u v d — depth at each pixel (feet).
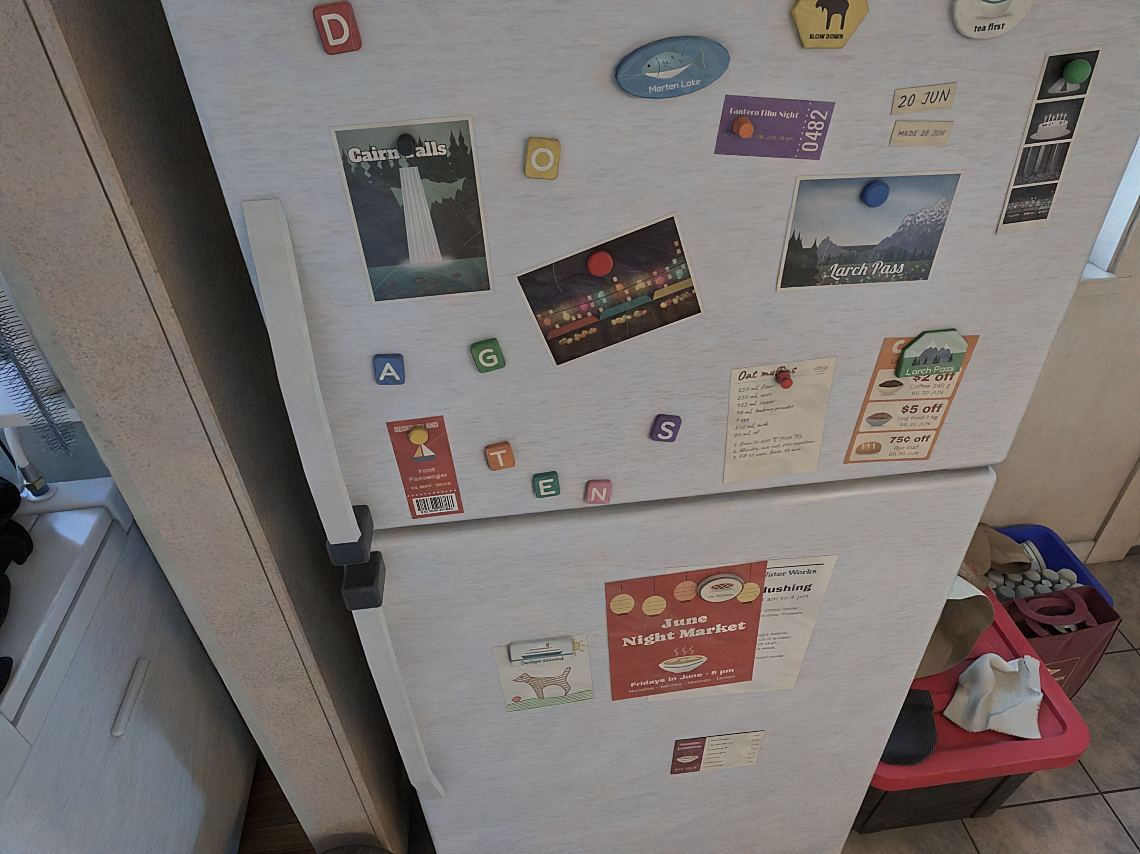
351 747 4.179
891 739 4.739
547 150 1.896
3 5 1.923
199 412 2.725
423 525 2.740
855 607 3.255
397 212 1.968
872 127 1.984
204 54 1.698
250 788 5.682
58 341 2.494
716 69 1.821
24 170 2.164
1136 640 6.759
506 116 1.857
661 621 3.146
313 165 1.873
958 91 1.954
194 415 2.730
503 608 2.980
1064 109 2.016
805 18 1.785
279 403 3.690
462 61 1.771
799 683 3.567
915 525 2.975
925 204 2.136
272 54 1.715
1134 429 6.473
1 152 2.129
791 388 2.480
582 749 3.692
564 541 2.791
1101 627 5.646
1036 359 2.533
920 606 3.308
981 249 2.249
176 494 2.937
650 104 1.881
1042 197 2.166
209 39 1.682
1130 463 6.731
